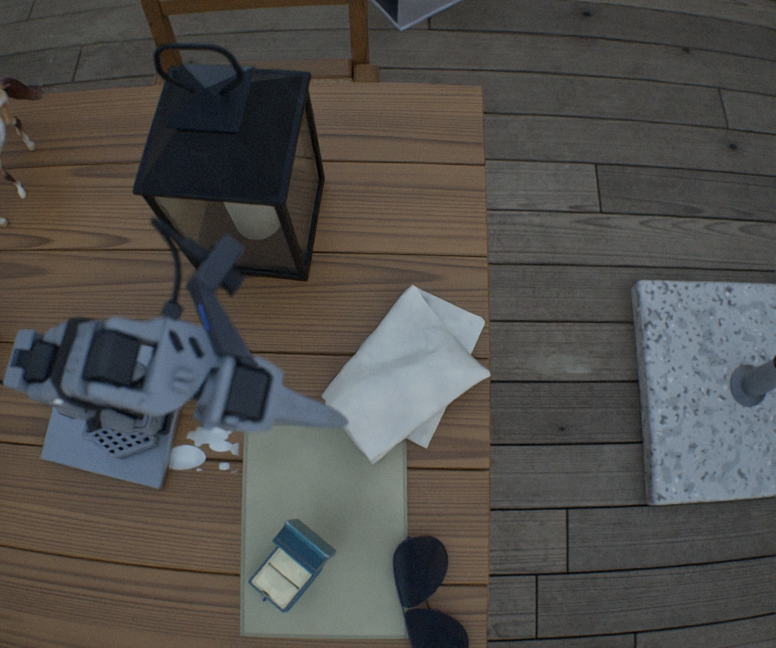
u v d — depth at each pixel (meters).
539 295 1.567
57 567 0.694
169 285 0.791
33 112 0.875
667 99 1.728
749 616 1.329
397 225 0.806
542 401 1.493
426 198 0.816
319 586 0.685
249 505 0.711
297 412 0.441
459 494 0.713
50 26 1.864
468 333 0.761
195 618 0.678
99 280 0.795
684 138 1.690
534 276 1.581
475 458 0.724
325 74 1.228
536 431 1.474
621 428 1.470
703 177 1.655
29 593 0.685
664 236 1.606
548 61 1.767
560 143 1.688
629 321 1.546
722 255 1.589
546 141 1.690
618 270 1.582
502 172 1.665
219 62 1.788
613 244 1.602
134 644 0.669
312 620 0.674
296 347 0.765
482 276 0.785
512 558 1.394
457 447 0.728
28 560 0.696
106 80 1.786
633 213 1.629
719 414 1.407
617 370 1.510
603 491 1.430
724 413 1.407
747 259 1.584
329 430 0.734
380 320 0.772
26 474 0.726
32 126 0.868
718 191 1.642
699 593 1.352
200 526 0.708
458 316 0.768
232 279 0.426
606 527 1.407
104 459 0.717
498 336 1.540
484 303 0.775
